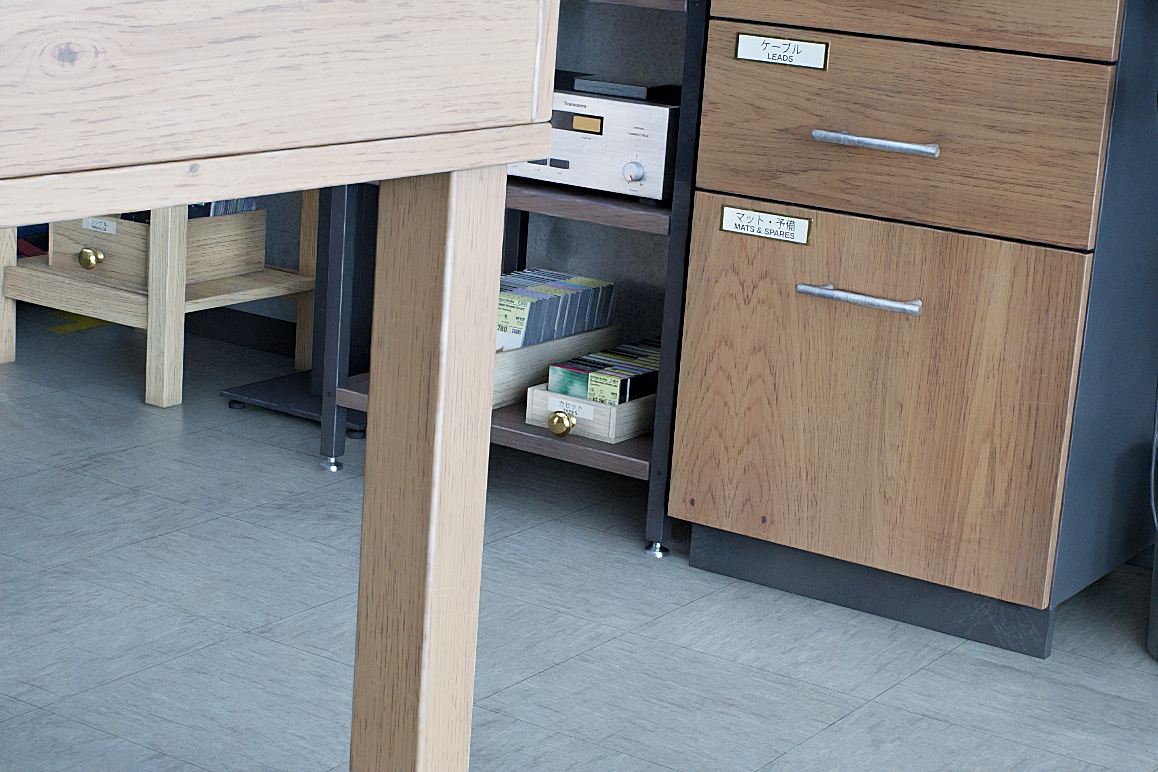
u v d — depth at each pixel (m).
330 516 2.860
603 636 2.492
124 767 2.051
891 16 2.445
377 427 1.077
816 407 2.573
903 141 2.461
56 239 3.476
